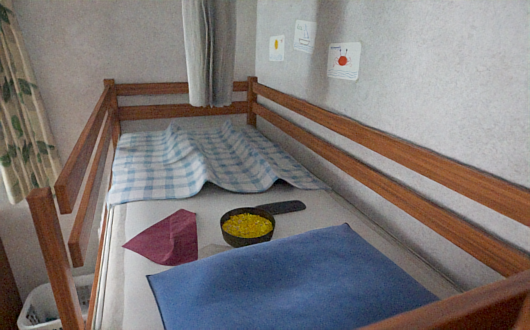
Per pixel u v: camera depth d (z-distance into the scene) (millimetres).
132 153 1571
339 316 552
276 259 709
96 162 1087
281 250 738
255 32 2091
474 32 756
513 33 681
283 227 1013
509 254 697
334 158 1308
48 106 1813
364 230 1009
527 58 662
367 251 744
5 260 1998
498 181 704
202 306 582
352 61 1194
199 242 925
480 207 787
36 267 2127
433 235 928
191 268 681
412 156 921
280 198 1196
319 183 1324
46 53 1720
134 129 2034
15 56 1602
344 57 1237
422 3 882
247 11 2023
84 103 1875
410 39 932
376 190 1084
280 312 565
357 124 1146
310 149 1492
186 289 624
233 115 2248
